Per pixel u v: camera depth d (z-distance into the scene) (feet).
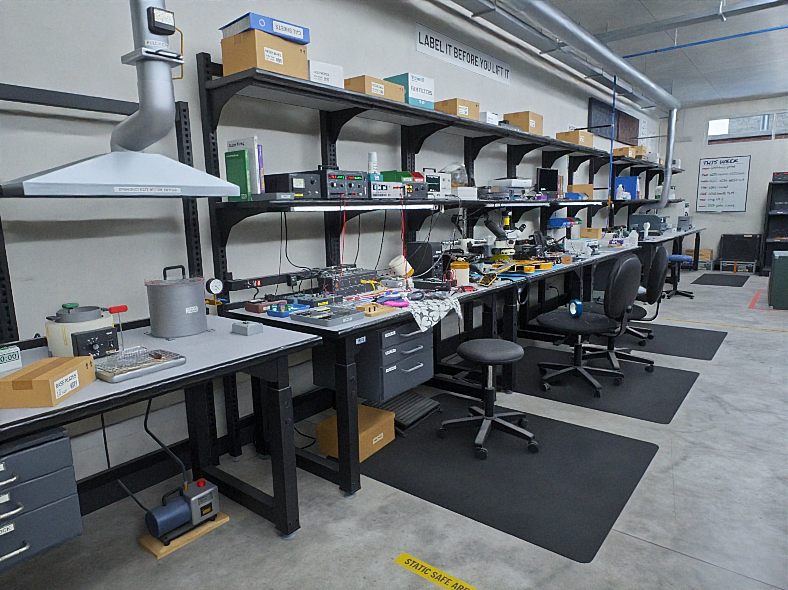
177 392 7.926
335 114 9.195
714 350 14.050
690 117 30.207
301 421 9.973
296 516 6.384
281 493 6.252
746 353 13.740
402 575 5.728
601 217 23.599
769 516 6.643
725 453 8.327
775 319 17.566
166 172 5.846
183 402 7.943
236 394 8.242
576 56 17.044
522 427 9.386
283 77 6.955
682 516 6.685
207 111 7.406
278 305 7.466
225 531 6.590
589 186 17.704
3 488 3.816
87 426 6.943
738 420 9.565
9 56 5.912
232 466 8.270
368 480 7.749
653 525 6.513
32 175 5.318
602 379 11.936
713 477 7.612
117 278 7.073
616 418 9.778
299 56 7.491
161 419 7.685
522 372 12.568
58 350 5.347
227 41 7.135
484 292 9.241
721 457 8.200
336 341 6.927
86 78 6.551
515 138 12.963
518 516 6.750
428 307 7.774
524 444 8.779
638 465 7.990
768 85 24.715
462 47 13.254
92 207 6.744
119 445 7.303
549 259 12.662
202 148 7.882
